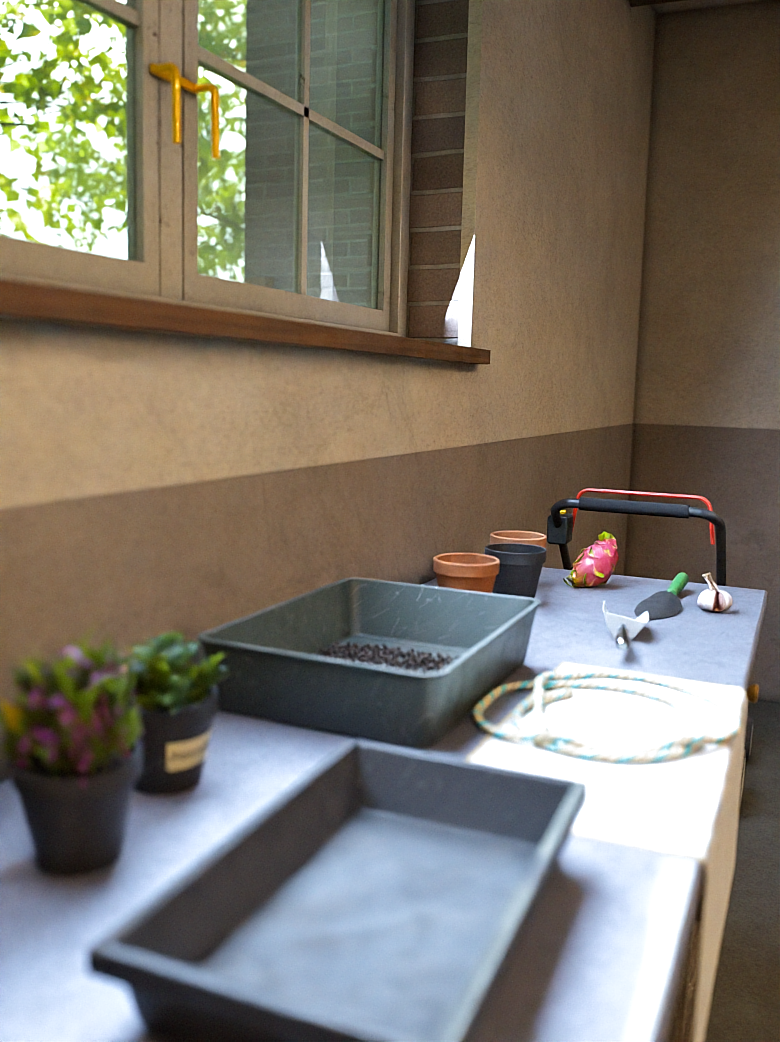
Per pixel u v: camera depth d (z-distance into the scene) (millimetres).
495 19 1959
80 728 687
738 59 3526
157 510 1065
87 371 946
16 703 741
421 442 1775
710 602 1626
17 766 713
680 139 3648
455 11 1907
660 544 3870
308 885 703
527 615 1251
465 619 1348
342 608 1392
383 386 1599
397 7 1912
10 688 884
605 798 875
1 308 796
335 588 1375
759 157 3538
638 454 3864
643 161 3614
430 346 1685
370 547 1600
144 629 1061
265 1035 499
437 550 1895
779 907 2224
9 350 852
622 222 3334
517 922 563
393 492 1669
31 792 688
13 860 734
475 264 1967
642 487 3873
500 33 1994
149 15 1230
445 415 1879
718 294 3660
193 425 1117
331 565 1472
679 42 3605
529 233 2305
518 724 1038
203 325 1061
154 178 1269
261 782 894
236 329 1121
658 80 3655
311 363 1365
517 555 1615
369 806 830
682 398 3765
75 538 948
